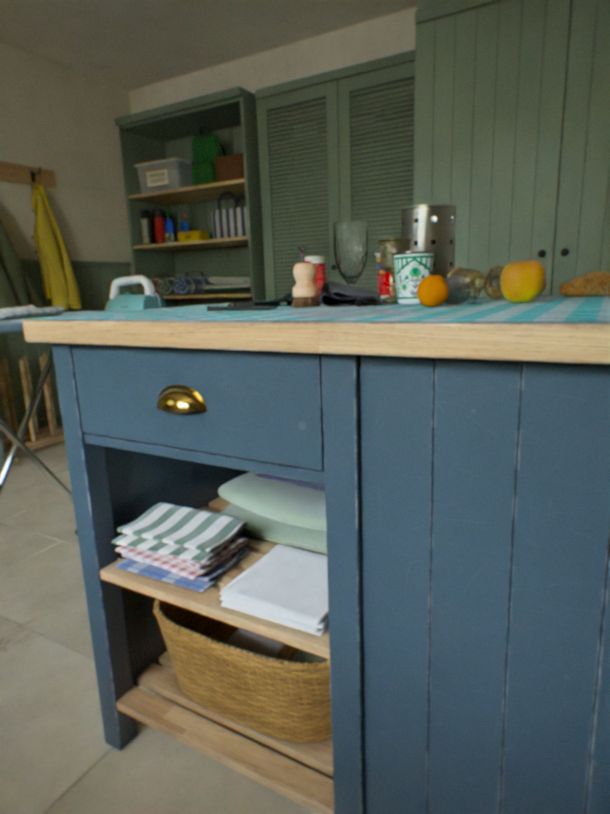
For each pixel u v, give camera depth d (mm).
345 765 820
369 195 3177
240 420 786
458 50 2424
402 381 659
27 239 3377
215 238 3780
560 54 2240
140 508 1146
